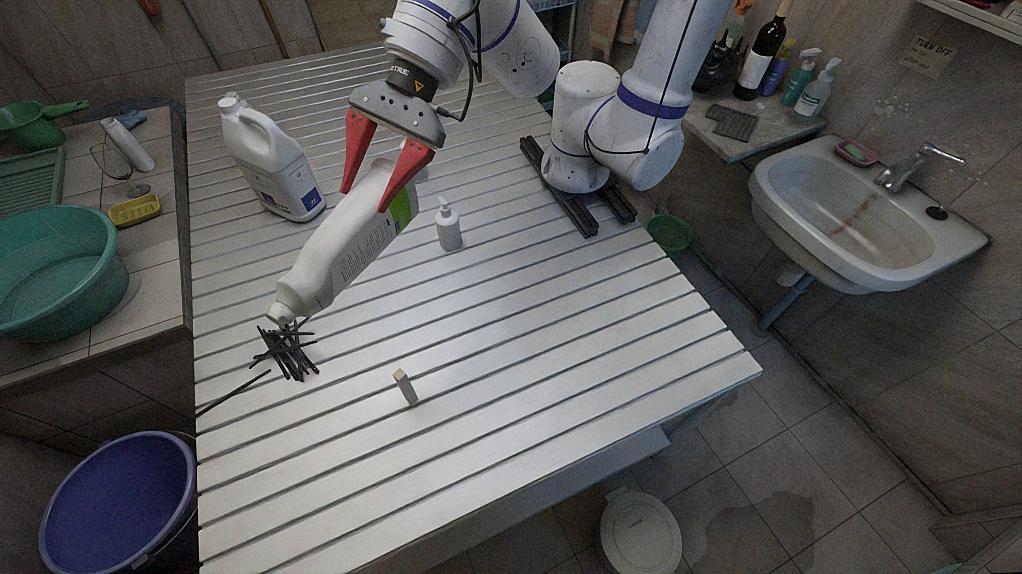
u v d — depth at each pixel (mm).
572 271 1127
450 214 1067
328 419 888
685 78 863
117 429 1251
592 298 1065
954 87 1068
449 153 1381
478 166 1354
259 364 958
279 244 1157
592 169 1175
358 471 831
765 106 1395
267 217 1214
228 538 767
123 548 1219
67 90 1826
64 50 1733
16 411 1048
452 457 847
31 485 1097
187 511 1115
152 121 1524
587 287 1098
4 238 1069
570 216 1210
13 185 1305
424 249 1151
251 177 1124
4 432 1081
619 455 1357
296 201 1136
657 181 1041
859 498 1507
